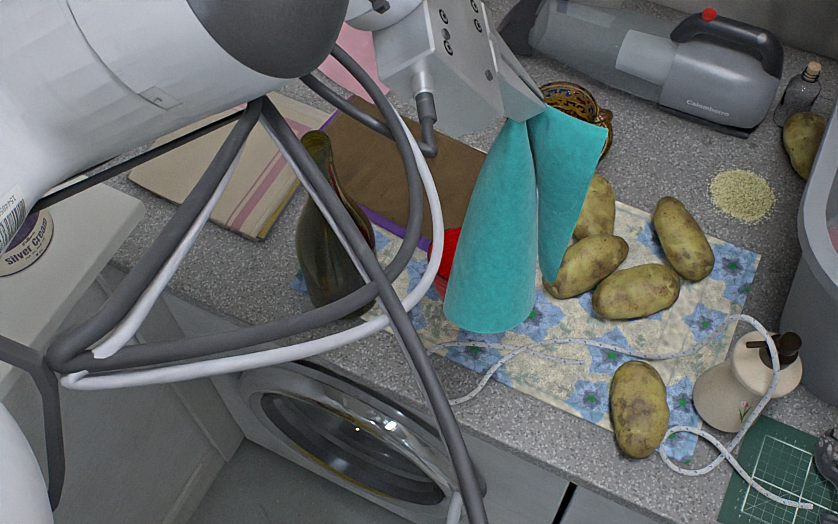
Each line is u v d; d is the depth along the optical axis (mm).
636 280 983
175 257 245
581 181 580
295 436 1579
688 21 1062
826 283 737
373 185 1103
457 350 995
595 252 983
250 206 1085
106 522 1576
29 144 332
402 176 1109
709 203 1091
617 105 1175
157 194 1115
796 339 802
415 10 428
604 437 942
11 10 302
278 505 1911
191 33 278
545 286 1005
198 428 1792
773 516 892
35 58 305
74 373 203
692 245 997
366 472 1593
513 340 1000
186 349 228
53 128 328
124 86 304
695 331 999
